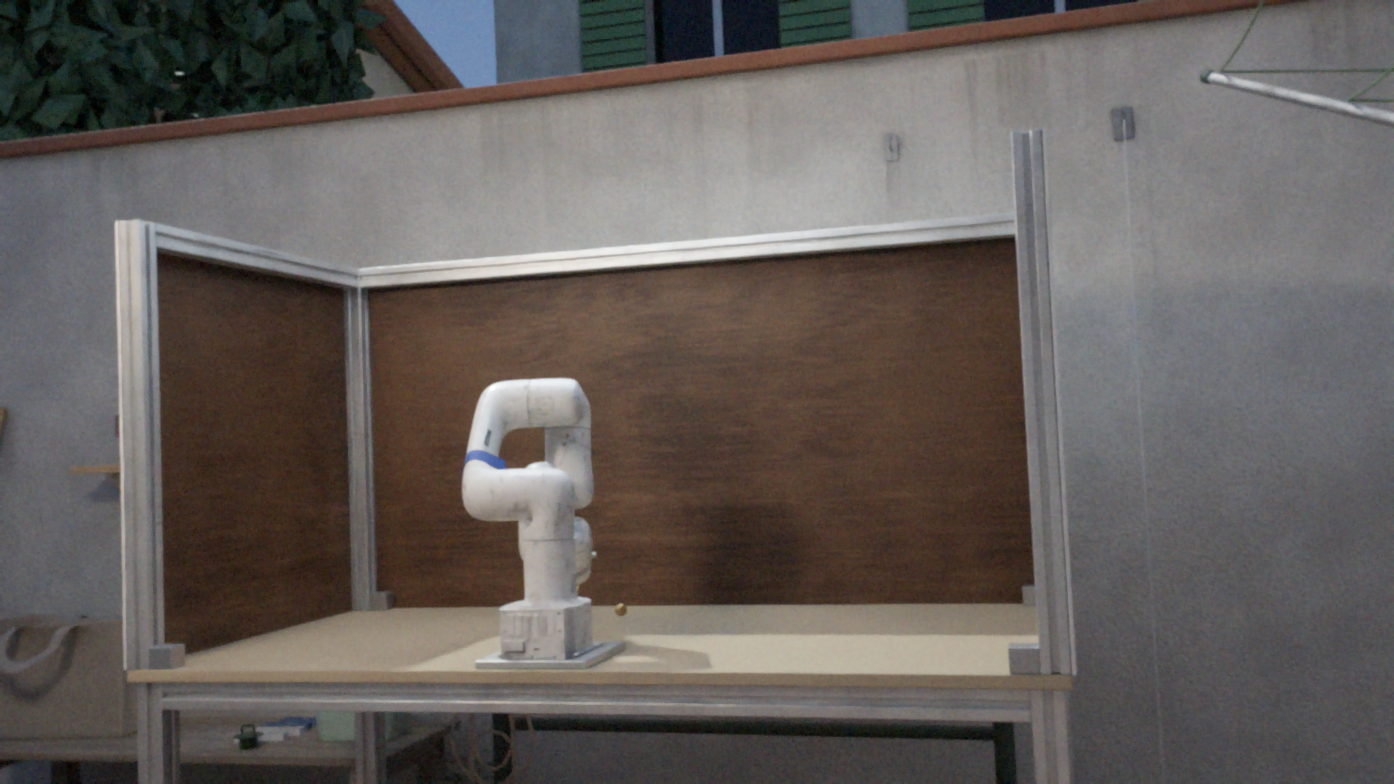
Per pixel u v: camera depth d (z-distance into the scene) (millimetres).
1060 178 2914
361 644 2251
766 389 2559
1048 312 1725
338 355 2746
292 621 2535
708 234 3132
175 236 2202
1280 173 2791
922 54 3007
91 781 3552
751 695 1826
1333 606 2736
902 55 3019
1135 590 2841
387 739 3017
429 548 2744
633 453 2629
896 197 3012
